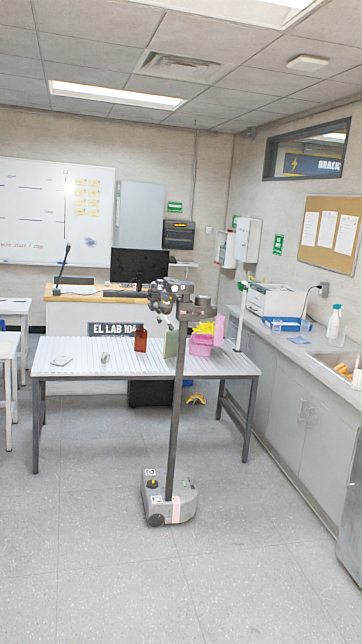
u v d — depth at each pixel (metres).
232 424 3.807
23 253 5.422
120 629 1.937
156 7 2.093
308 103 3.691
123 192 5.029
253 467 3.210
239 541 2.496
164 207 5.679
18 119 5.028
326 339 3.262
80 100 4.366
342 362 2.982
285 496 2.918
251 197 5.104
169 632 1.942
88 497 2.748
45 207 5.336
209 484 2.974
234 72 2.995
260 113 4.248
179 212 5.740
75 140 5.224
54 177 5.268
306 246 3.891
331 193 3.569
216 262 5.680
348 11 1.954
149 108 4.476
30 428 3.474
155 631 1.941
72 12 2.221
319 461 2.635
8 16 2.351
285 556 2.418
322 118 3.712
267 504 2.825
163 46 2.602
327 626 2.034
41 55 3.014
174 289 2.175
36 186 5.250
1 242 5.329
